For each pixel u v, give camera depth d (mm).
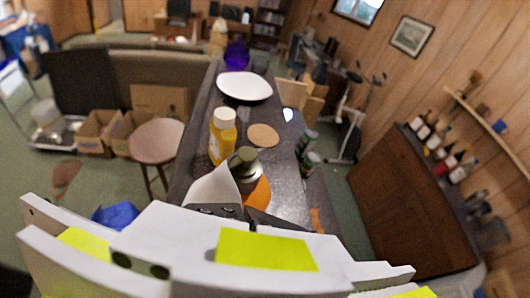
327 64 2137
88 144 1075
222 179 135
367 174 1639
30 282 423
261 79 690
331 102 2620
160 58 1295
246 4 3475
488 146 813
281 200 394
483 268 650
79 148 1059
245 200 185
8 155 757
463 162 995
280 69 3649
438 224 907
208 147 398
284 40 4337
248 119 549
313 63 2232
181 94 1555
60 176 967
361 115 1806
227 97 597
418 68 1378
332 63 2571
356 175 1798
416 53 1373
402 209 1211
